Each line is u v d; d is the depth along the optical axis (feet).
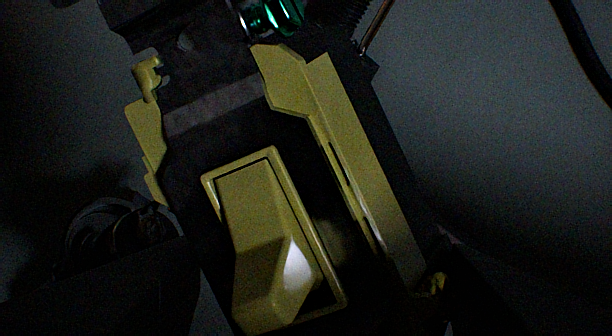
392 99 1.134
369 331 0.538
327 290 0.562
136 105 0.555
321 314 0.542
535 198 1.066
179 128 0.544
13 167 1.376
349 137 0.537
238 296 0.512
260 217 0.530
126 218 1.166
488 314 0.528
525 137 1.069
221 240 0.552
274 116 0.524
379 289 0.530
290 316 0.506
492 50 1.082
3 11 1.377
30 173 1.363
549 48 1.056
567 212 1.052
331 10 1.114
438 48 1.109
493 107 1.083
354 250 0.529
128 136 1.292
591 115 1.039
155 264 0.537
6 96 1.378
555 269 1.059
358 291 0.534
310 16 1.130
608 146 1.032
